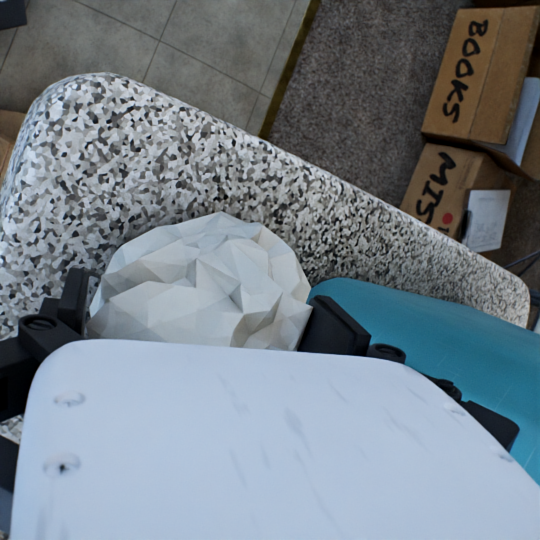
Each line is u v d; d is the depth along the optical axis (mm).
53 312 147
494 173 1575
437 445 88
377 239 298
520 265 2466
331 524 62
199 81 1151
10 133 470
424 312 238
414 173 1701
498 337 229
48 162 177
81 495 61
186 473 68
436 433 93
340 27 1340
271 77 1261
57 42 934
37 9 885
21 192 176
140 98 190
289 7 1221
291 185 248
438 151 1647
